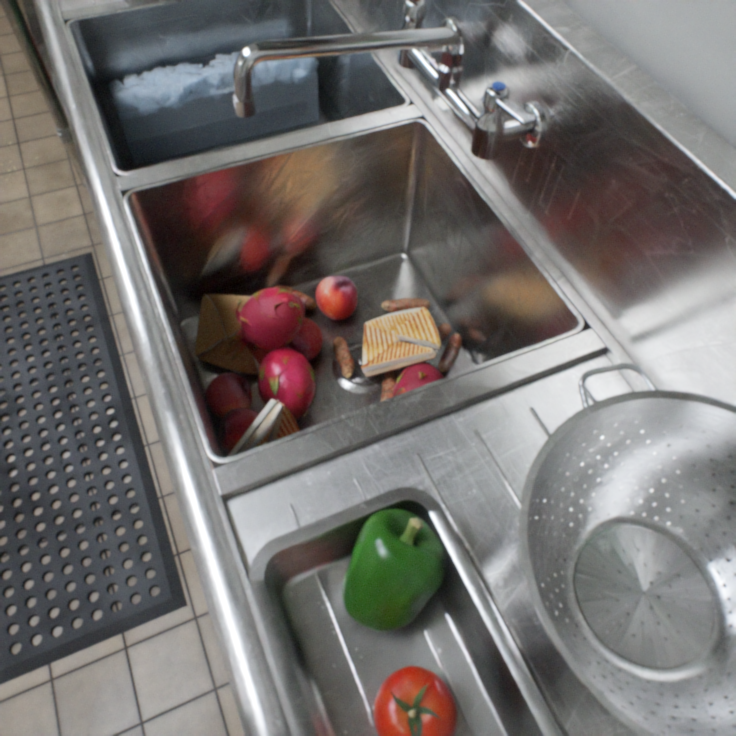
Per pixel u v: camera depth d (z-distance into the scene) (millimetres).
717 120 563
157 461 1591
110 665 1326
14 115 2360
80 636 1346
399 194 1029
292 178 911
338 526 521
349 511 528
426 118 925
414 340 951
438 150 908
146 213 854
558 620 505
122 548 1465
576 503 562
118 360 1753
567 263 743
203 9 1120
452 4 789
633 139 583
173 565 1443
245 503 597
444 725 455
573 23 644
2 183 2149
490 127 675
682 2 556
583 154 654
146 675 1318
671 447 555
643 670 508
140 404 1681
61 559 1436
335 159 917
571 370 694
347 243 1070
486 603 490
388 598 482
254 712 484
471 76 802
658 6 581
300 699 449
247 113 653
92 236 2022
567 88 644
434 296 1090
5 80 2482
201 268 976
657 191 577
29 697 1289
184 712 1282
